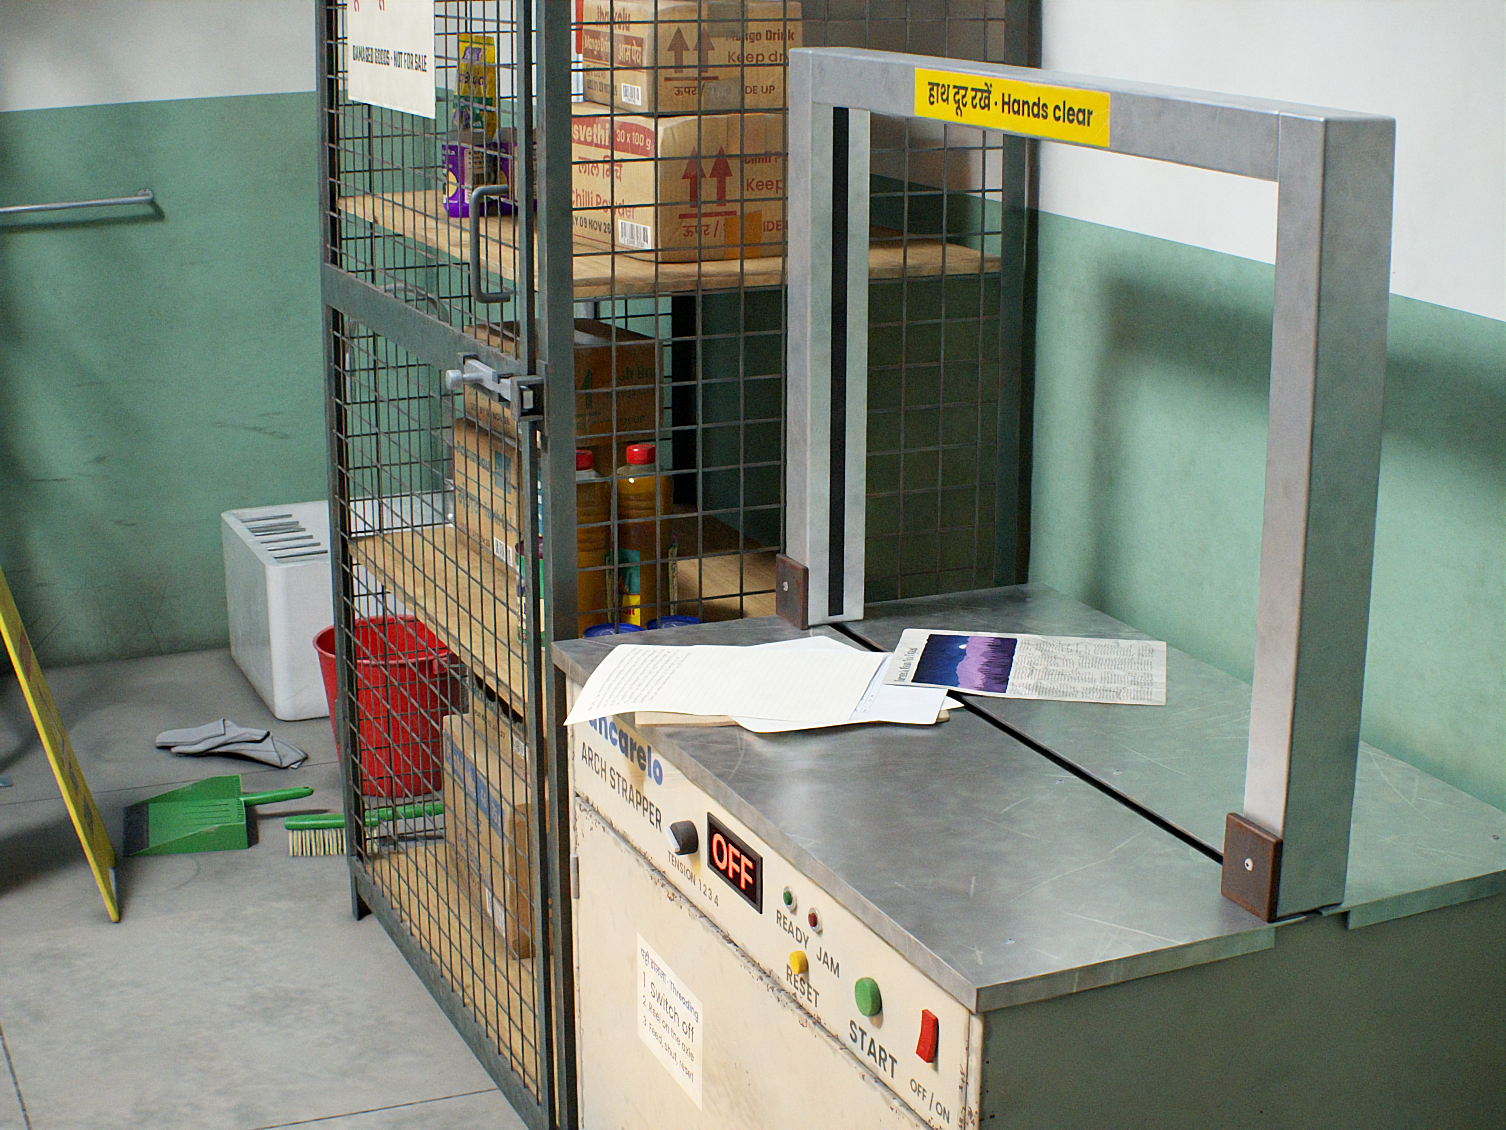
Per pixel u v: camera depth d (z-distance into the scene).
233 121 4.783
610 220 2.768
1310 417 1.686
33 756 4.380
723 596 2.678
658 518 2.619
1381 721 2.232
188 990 3.414
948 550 3.021
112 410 4.833
